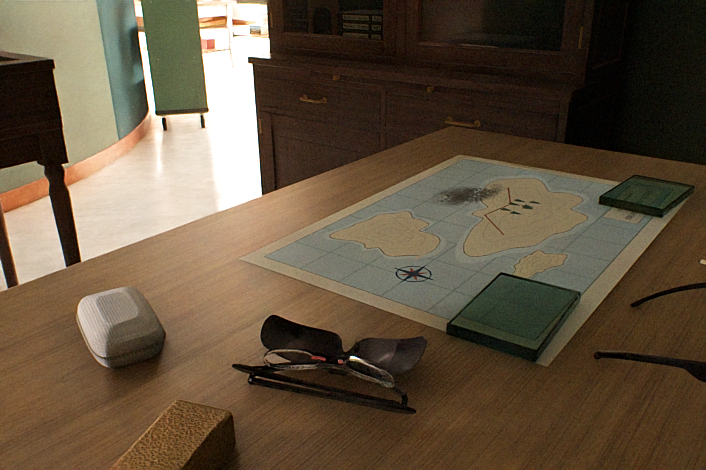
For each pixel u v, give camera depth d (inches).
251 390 19.66
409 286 25.62
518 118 77.42
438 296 24.83
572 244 29.03
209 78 278.00
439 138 46.53
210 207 132.91
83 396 19.54
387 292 25.19
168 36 181.48
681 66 80.97
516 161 41.02
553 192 35.43
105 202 136.66
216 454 16.32
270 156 107.27
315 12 101.95
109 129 162.40
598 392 19.31
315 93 96.64
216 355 21.43
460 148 44.02
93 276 26.98
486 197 34.74
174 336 22.56
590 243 29.10
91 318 21.35
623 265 27.02
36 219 128.23
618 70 83.23
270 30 103.83
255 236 30.59
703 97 80.51
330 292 25.33
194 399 19.31
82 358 21.41
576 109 75.38
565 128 74.18
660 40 81.55
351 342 22.01
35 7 133.24
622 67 84.14
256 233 30.92
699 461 16.67
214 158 165.76
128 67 175.36
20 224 125.91
